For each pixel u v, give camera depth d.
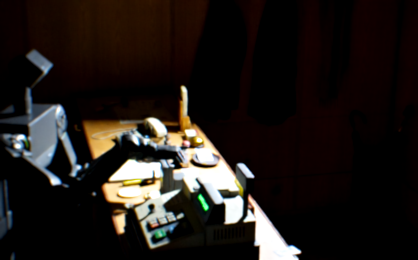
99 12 4.692
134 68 4.857
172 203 2.936
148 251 2.693
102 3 4.681
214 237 2.719
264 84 5.121
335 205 5.590
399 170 5.451
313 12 5.093
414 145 5.224
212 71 4.816
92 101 4.670
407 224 5.367
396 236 5.332
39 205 4.944
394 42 5.334
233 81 4.894
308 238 5.251
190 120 4.402
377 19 5.244
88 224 5.027
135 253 2.735
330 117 5.364
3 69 4.630
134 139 2.776
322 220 5.524
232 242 2.746
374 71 5.356
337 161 5.485
